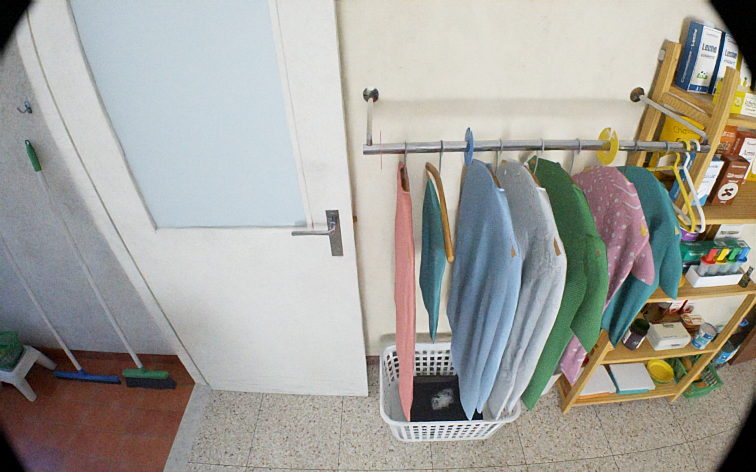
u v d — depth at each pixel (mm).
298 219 1104
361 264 1440
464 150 786
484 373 928
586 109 1039
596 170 922
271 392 1742
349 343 1458
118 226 1136
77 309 1660
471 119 1071
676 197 970
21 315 1720
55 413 1641
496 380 1092
